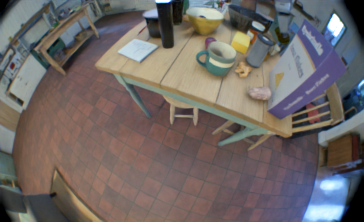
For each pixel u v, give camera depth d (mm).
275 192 668
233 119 424
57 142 976
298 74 156
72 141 992
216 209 701
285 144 873
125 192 792
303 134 678
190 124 1048
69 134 1029
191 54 384
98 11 2529
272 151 868
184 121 1062
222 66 288
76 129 1057
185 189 807
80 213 609
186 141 984
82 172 845
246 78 333
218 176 836
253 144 778
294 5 840
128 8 2437
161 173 874
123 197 769
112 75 1362
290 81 188
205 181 827
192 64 362
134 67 369
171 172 876
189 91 318
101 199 738
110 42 1767
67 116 1138
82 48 1870
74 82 1397
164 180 847
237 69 328
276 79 271
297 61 162
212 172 856
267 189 706
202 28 398
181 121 1064
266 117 273
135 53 391
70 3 1562
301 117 565
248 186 759
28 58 1011
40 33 1192
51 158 869
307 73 122
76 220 541
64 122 1101
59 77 1536
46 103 1282
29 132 1020
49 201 417
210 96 308
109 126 1066
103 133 1035
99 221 609
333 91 167
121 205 730
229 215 655
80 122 1094
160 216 697
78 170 850
